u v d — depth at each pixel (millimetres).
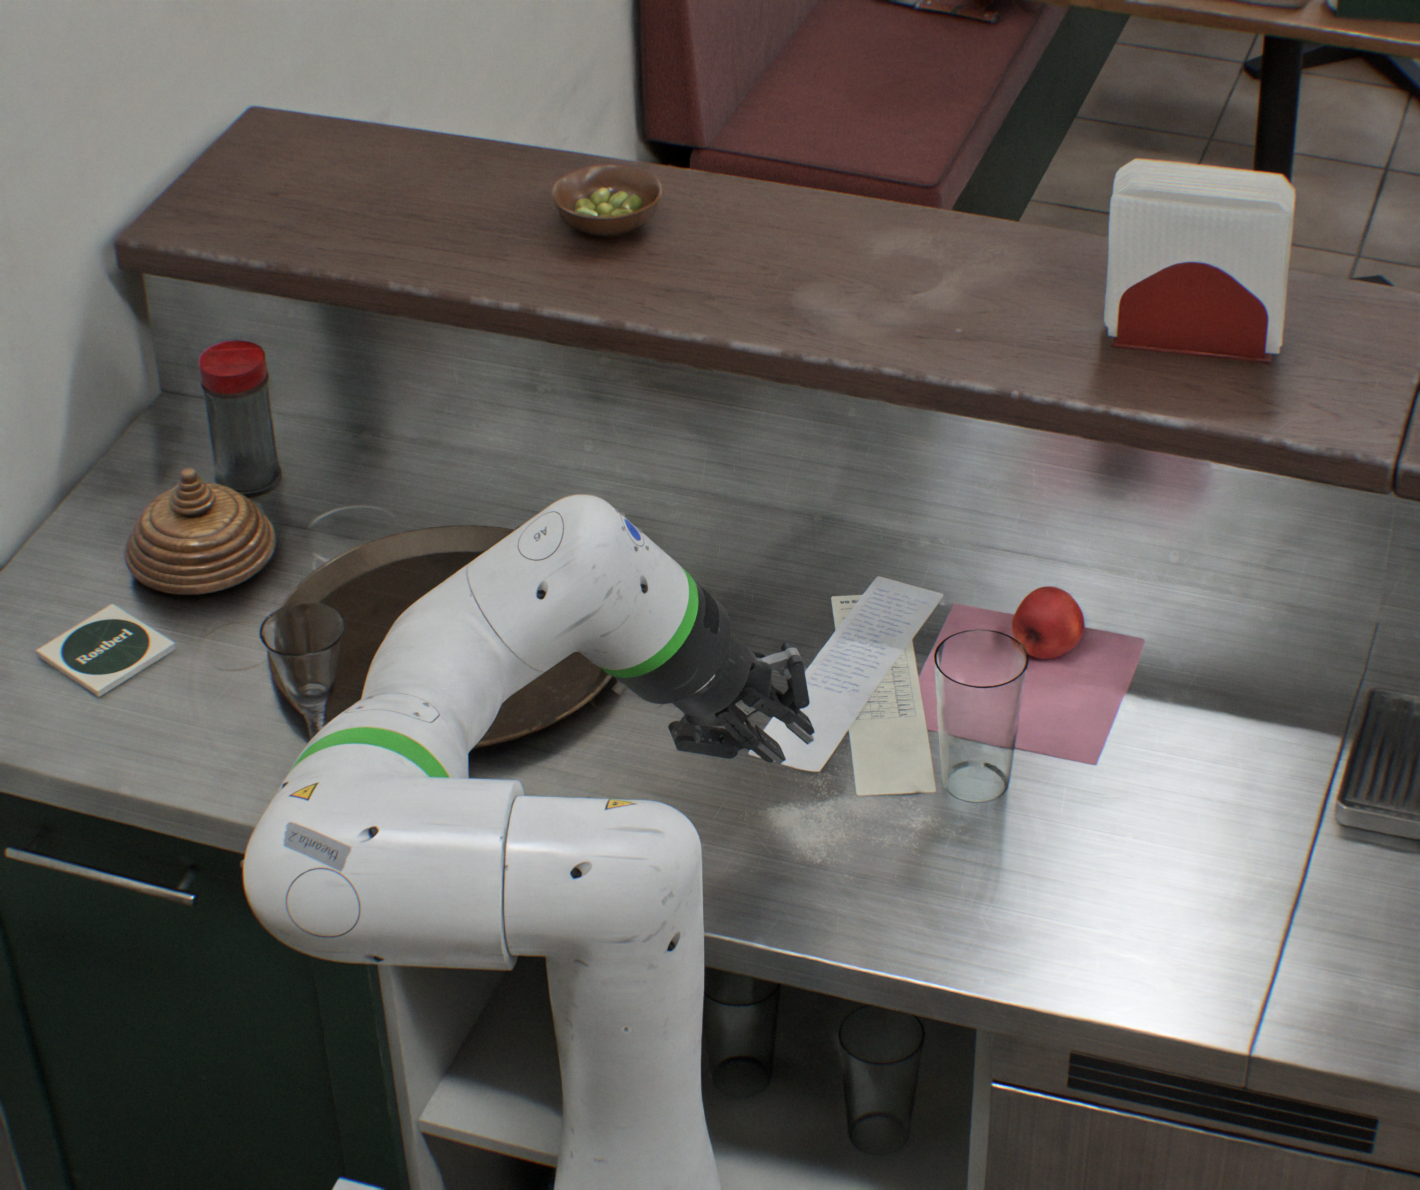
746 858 2504
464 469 2975
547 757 2615
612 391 2895
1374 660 2701
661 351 2781
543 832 1849
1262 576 2760
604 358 2874
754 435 2868
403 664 2158
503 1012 2930
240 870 2631
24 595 2820
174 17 3011
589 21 4159
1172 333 2709
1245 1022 2334
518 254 2885
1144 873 2478
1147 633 2740
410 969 2720
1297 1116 2364
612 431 2926
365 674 2709
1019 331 2756
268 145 3081
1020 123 4986
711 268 2856
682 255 2877
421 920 1839
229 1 3120
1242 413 2640
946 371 2702
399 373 2975
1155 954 2399
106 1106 2949
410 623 2236
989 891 2465
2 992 2880
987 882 2474
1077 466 2758
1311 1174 2398
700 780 2586
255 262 2890
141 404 3121
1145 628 2746
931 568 2827
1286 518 2711
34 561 2864
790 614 2774
